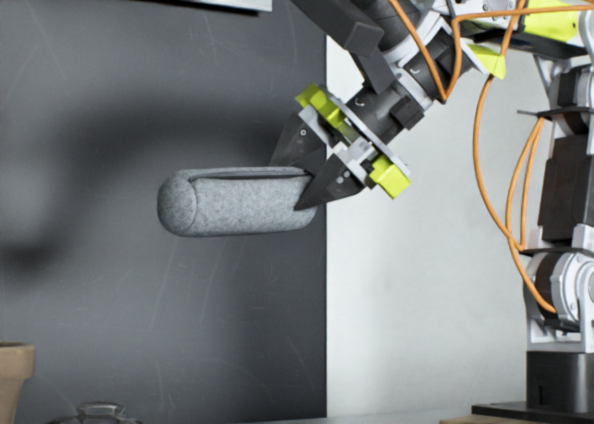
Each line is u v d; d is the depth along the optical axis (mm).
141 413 1496
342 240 1698
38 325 1431
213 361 1554
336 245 1692
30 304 1427
